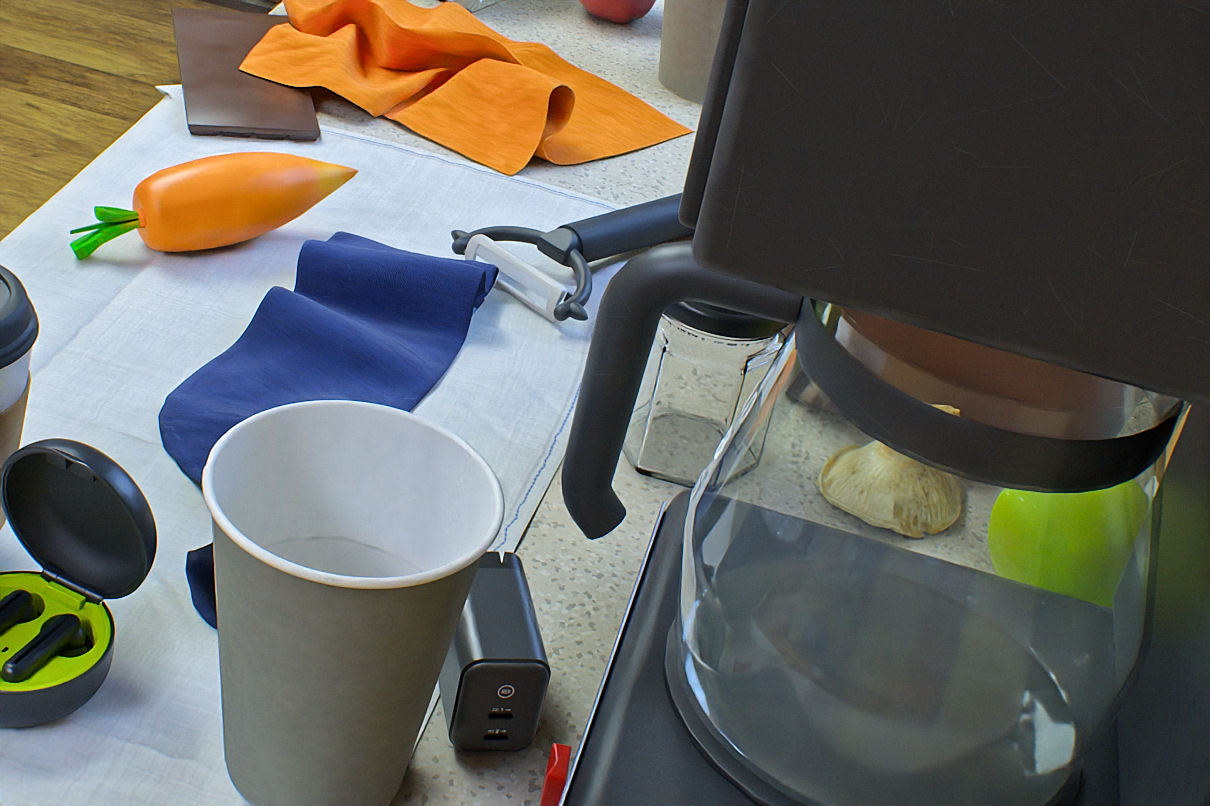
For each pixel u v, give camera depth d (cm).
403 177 98.2
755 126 43.3
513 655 61.0
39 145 292.2
